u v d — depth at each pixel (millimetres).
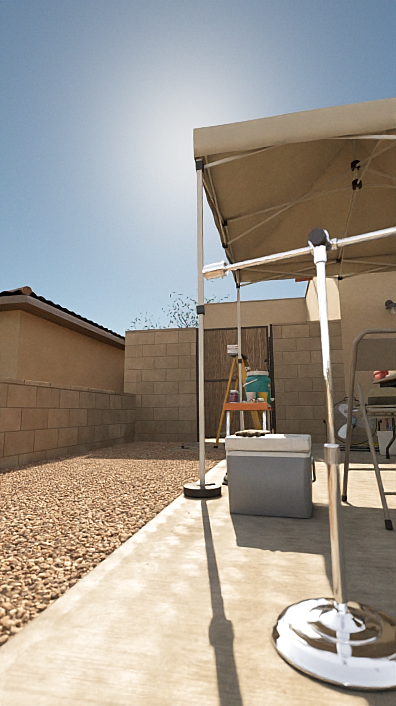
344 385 5576
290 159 3177
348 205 3919
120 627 805
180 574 1067
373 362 1739
